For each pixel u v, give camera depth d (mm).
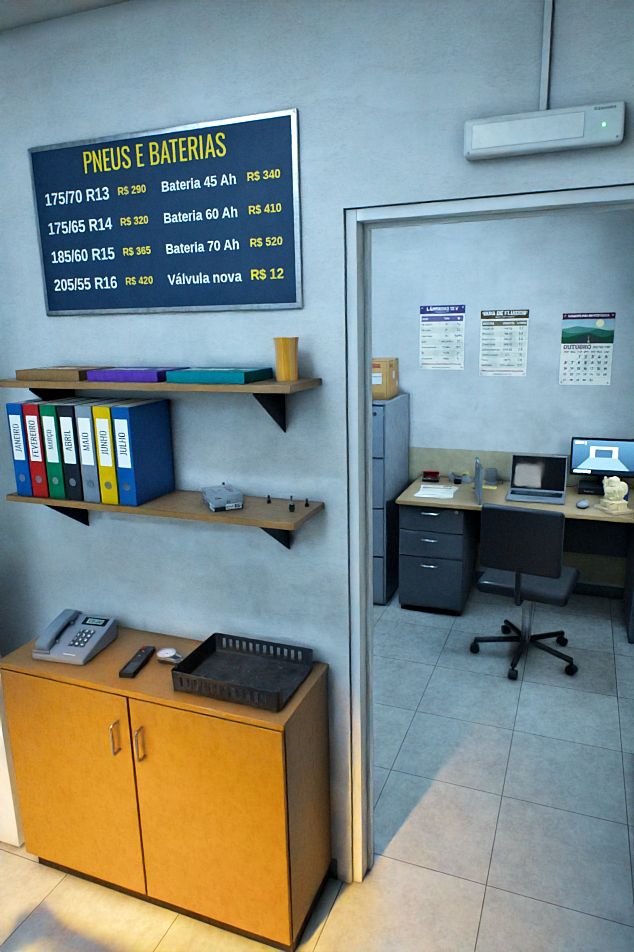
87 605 2371
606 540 4270
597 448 4058
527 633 3596
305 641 2061
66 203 2013
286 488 1965
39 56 1949
